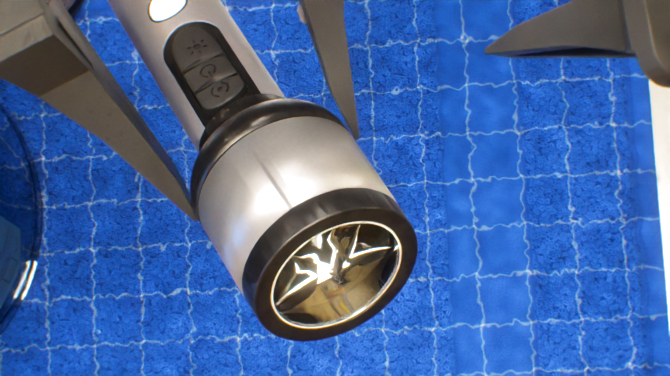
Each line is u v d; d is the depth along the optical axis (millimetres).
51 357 755
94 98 510
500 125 762
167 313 755
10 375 755
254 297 489
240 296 755
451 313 749
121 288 758
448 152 761
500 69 767
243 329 752
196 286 757
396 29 772
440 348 746
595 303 746
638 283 746
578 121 760
